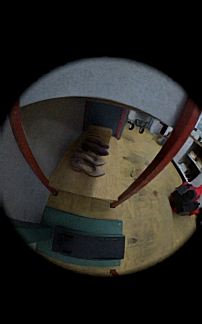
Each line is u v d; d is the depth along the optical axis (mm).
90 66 53
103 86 91
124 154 1123
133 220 501
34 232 141
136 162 1052
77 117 728
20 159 197
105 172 570
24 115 142
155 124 2974
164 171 1094
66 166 526
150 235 399
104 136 811
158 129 3628
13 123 87
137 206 598
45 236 208
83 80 78
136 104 112
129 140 1573
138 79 69
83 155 537
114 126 1032
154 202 649
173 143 129
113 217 503
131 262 223
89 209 513
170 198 686
